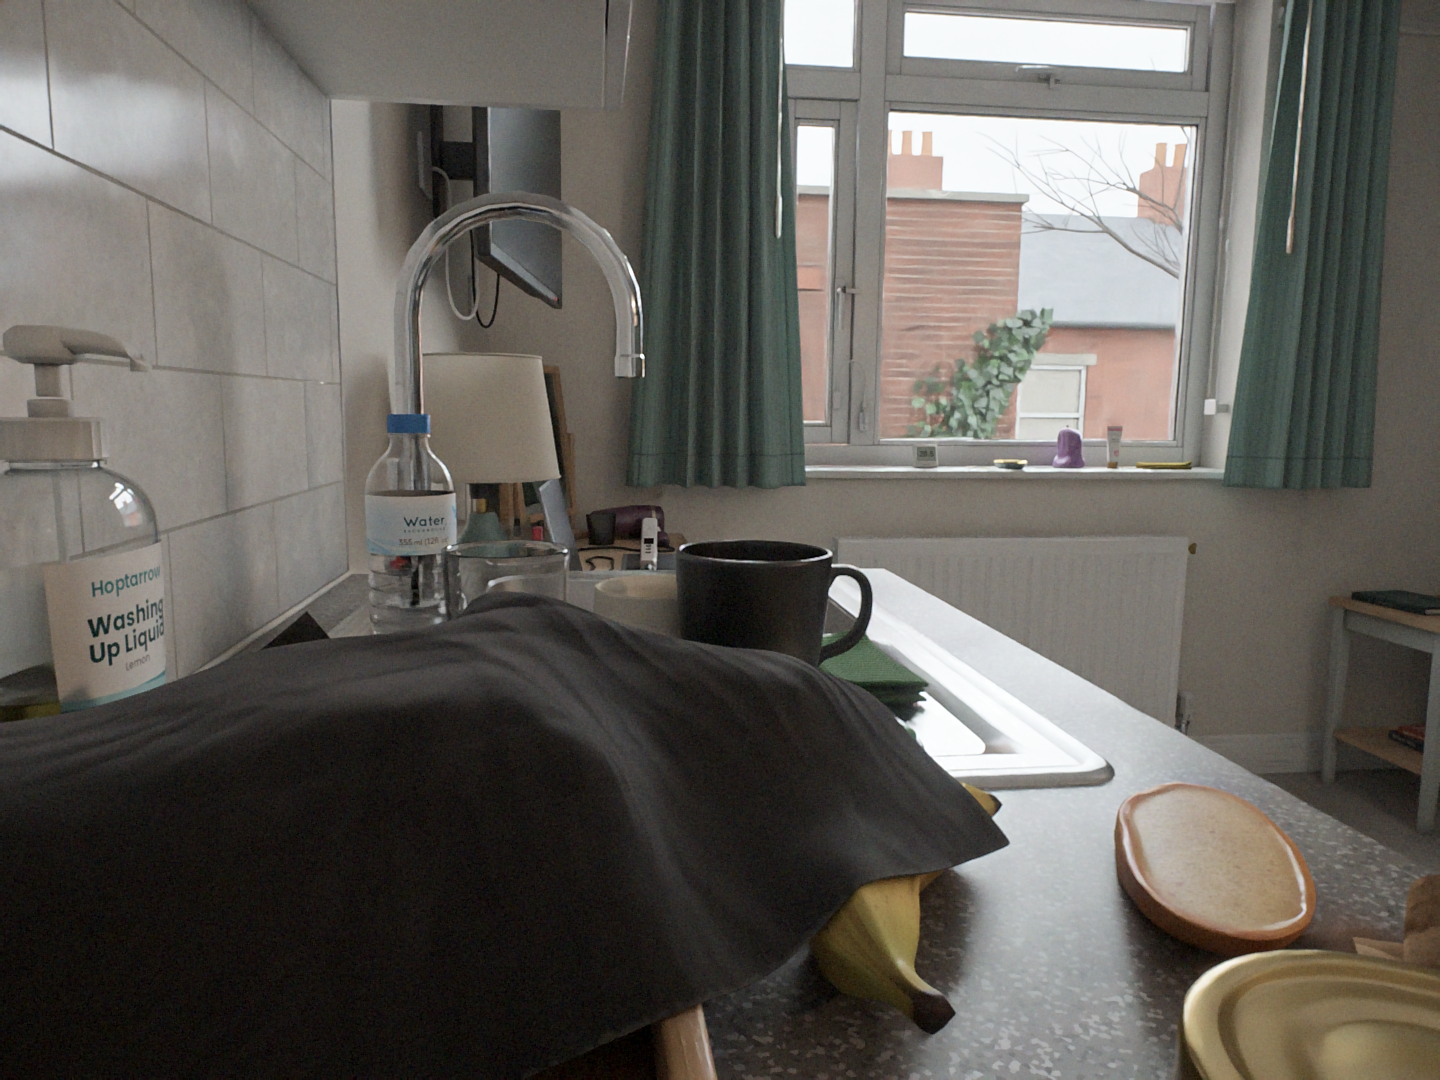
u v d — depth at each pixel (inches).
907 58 107.10
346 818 8.55
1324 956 5.58
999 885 14.45
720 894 11.08
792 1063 10.46
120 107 21.28
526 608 13.74
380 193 48.77
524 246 62.92
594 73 34.73
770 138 97.27
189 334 24.85
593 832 9.70
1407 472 113.20
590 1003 9.11
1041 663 27.30
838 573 22.04
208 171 26.14
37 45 18.10
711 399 96.81
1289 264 102.56
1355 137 102.09
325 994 8.33
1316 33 99.35
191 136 25.04
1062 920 13.47
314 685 9.57
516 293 98.43
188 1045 7.56
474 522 51.42
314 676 9.86
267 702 9.15
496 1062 8.88
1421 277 110.18
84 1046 7.06
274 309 31.50
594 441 101.34
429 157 61.38
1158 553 105.98
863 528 106.11
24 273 17.65
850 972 10.63
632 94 97.26
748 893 11.36
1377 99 101.74
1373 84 100.25
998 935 13.06
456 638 11.69
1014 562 104.22
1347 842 16.03
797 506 104.89
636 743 12.14
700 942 9.99
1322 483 107.37
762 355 95.76
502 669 10.76
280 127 32.19
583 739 10.17
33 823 7.12
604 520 92.27
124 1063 7.25
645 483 97.79
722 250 98.13
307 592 34.96
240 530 28.37
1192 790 16.07
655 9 96.46
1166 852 13.78
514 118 59.13
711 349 96.64
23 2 17.66
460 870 9.13
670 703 13.31
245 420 28.82
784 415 100.70
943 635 30.60
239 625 28.25
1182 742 20.84
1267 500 111.51
